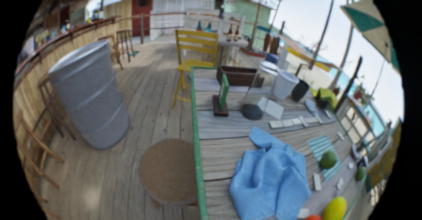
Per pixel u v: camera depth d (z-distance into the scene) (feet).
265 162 0.741
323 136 1.105
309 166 0.805
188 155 1.782
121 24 13.969
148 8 13.511
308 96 1.874
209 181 0.769
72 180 1.539
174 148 1.838
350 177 0.556
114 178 2.280
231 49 10.289
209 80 1.714
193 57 9.208
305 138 1.074
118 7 11.688
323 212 0.402
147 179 1.376
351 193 0.379
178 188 1.371
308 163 0.831
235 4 12.663
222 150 0.920
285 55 7.020
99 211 1.375
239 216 0.539
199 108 1.254
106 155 2.696
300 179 0.595
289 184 0.621
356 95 3.129
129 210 1.776
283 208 0.524
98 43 2.393
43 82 1.027
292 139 1.056
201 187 0.662
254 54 12.111
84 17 6.715
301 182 0.582
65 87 1.285
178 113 4.506
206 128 1.070
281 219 0.477
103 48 1.940
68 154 2.063
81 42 3.654
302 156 0.863
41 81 0.939
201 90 1.507
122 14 12.809
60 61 1.456
